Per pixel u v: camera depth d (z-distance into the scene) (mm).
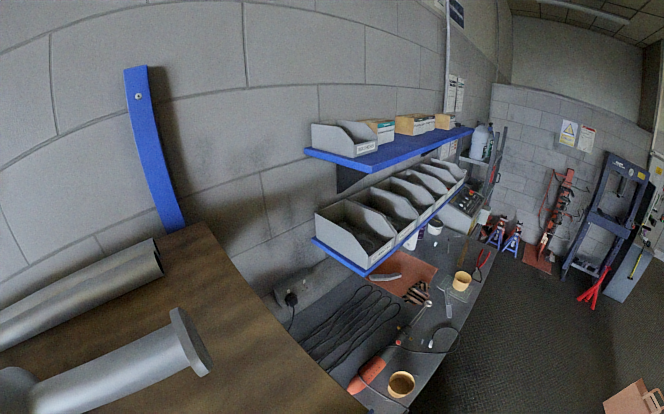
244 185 581
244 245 641
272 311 820
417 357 722
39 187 209
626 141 1104
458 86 1344
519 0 2193
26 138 159
